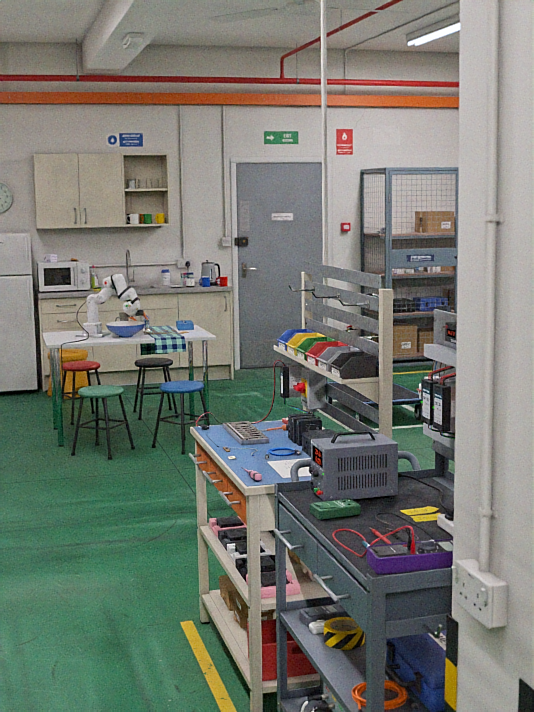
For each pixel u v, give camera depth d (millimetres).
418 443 7011
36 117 9321
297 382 3933
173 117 9657
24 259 8843
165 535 5160
